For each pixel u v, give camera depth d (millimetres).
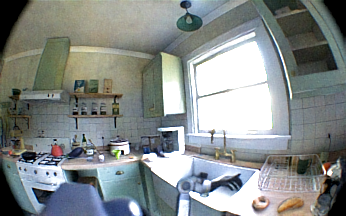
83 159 986
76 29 903
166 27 1344
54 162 706
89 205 112
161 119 2098
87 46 1353
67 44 1020
